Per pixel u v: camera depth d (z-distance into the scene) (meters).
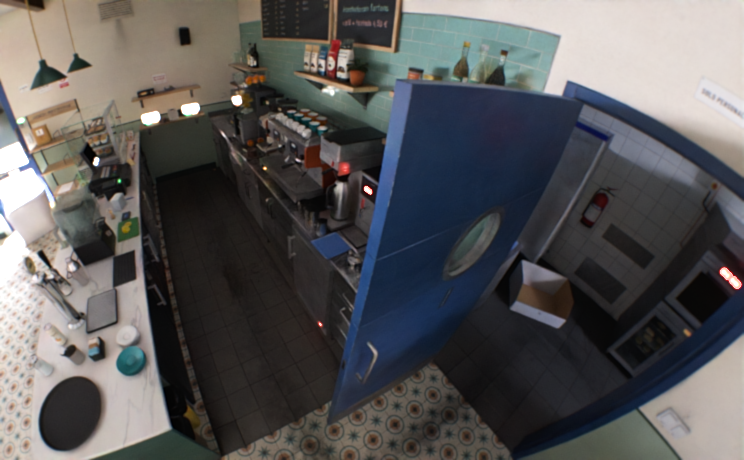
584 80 0.692
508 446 1.549
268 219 2.724
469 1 0.934
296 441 1.671
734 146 0.293
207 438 1.648
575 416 1.149
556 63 0.757
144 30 2.813
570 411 1.654
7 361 1.807
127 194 2.250
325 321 2.107
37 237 3.150
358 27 1.575
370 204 1.683
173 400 1.490
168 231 3.300
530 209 1.019
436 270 0.846
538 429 1.602
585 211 2.386
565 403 1.713
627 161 1.818
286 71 2.679
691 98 0.380
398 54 1.427
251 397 1.891
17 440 1.344
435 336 1.491
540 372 1.953
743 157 0.272
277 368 2.072
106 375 1.070
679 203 1.433
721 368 0.388
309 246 1.877
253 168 2.625
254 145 3.074
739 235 0.688
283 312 2.469
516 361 2.056
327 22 1.809
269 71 2.786
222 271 2.822
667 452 0.554
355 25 1.589
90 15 2.336
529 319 2.376
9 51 1.988
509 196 0.802
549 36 0.731
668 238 1.599
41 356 1.082
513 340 2.214
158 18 2.806
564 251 2.741
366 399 1.701
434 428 1.713
